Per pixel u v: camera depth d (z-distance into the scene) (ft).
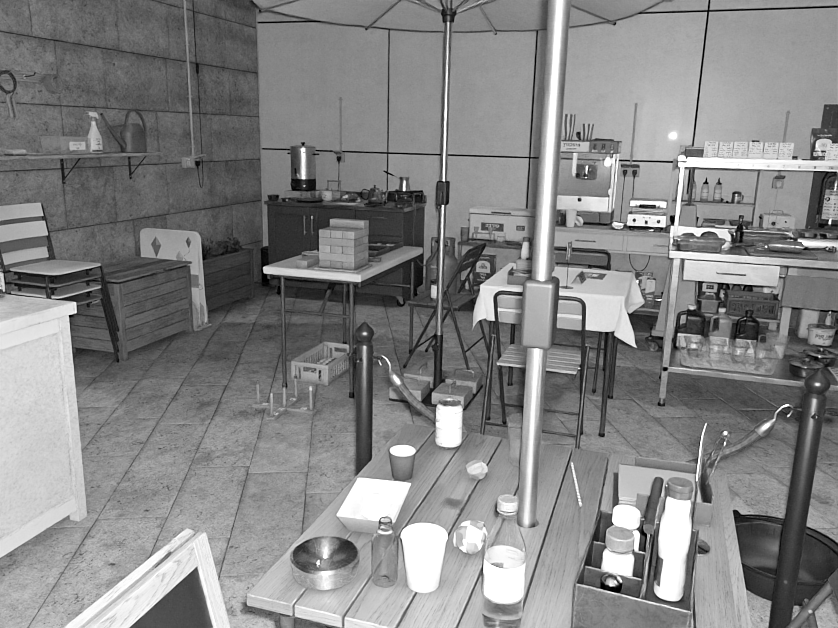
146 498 10.042
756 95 19.029
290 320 19.533
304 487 10.440
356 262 13.384
